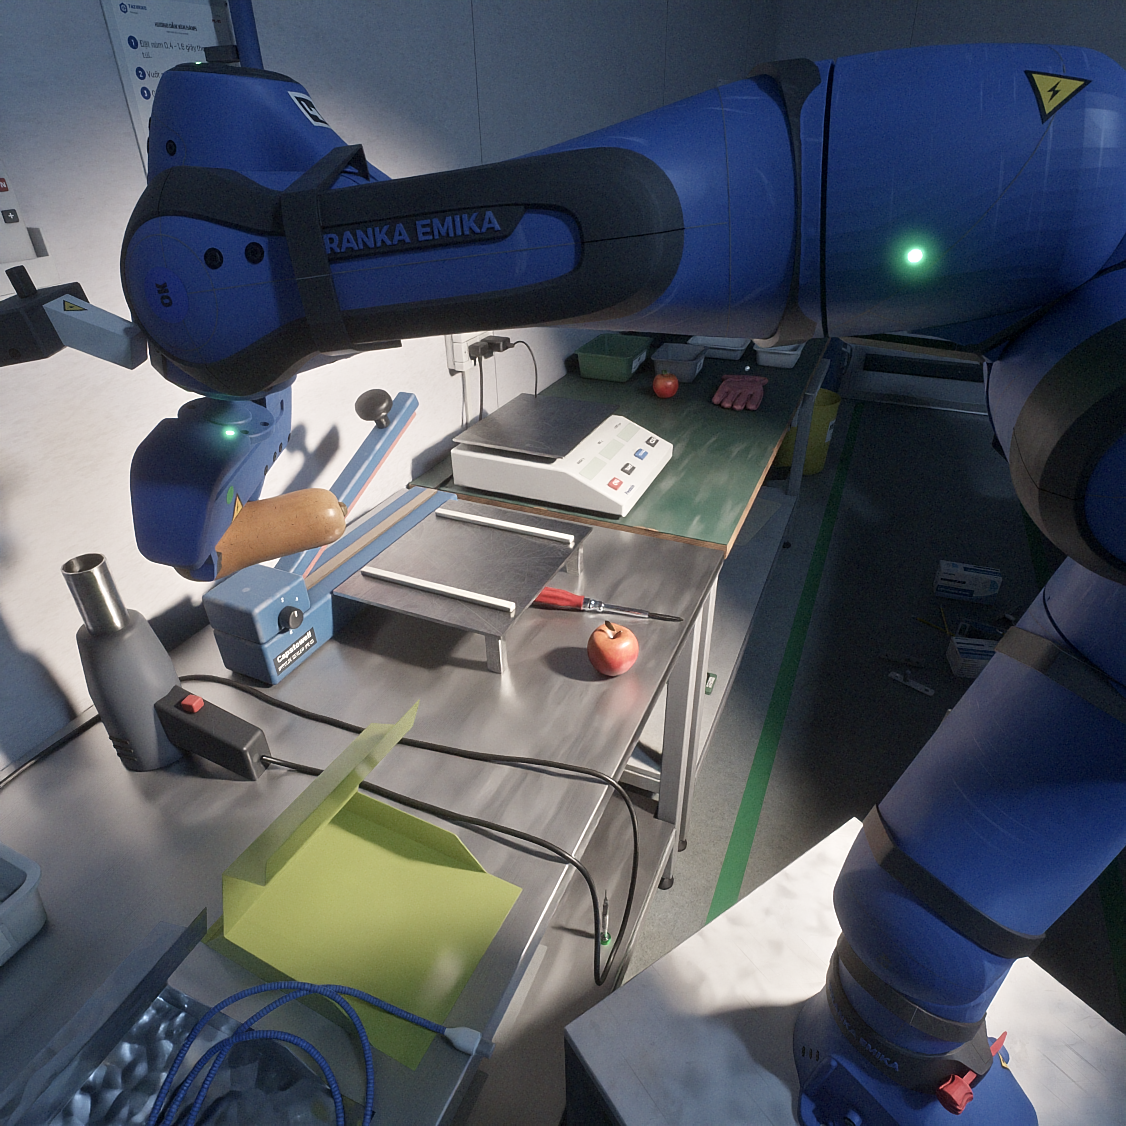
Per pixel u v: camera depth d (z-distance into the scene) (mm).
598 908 665
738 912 793
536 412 1369
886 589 2425
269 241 290
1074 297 273
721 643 1841
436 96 1203
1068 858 382
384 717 811
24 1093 364
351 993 522
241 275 295
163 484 423
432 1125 474
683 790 1368
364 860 651
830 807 1660
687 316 297
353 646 923
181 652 918
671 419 1604
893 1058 548
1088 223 245
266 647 825
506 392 1644
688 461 1404
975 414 3840
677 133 267
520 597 888
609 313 283
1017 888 389
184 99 361
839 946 576
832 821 1626
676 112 274
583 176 257
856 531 2769
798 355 1936
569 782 726
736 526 1178
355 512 1231
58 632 790
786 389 1769
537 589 903
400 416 1016
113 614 676
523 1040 1045
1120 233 254
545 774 736
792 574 2516
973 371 3741
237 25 778
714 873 1520
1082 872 387
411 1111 481
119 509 829
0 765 758
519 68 1419
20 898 556
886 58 261
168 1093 491
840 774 1744
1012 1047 666
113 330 454
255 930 594
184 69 359
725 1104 634
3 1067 505
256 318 304
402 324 295
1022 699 381
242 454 460
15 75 643
